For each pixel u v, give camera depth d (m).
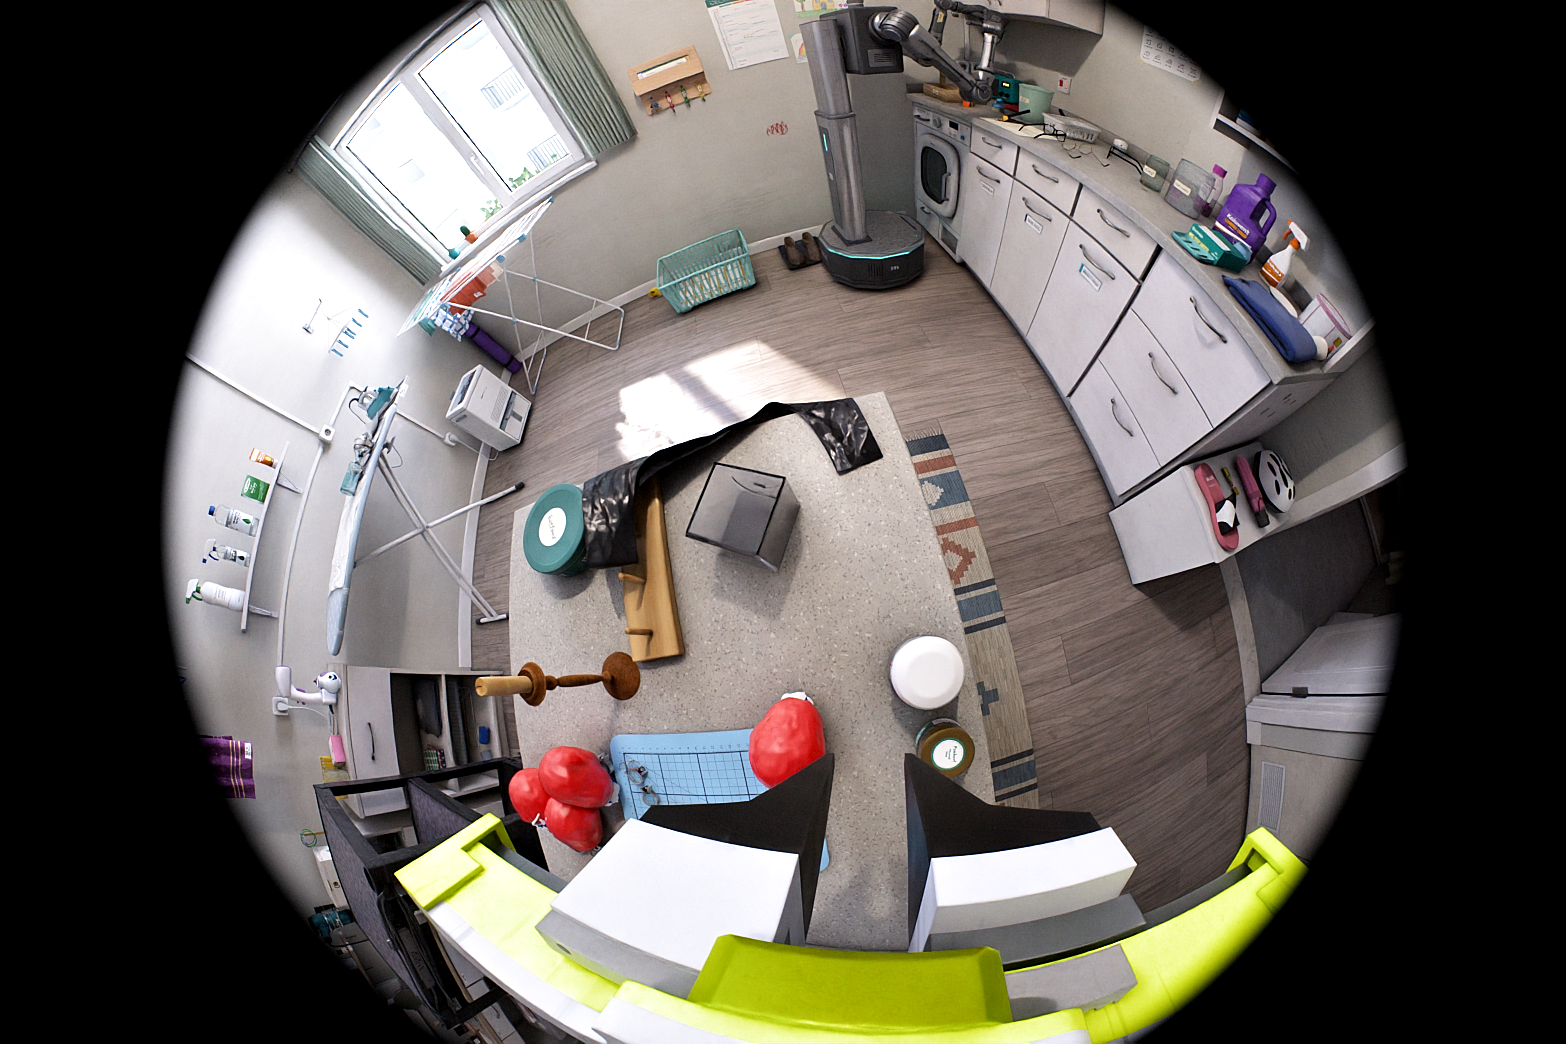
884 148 1.332
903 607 0.337
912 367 1.460
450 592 1.543
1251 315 0.291
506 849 0.050
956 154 1.030
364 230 0.723
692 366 1.743
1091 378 0.965
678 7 0.447
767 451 0.421
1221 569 0.870
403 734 0.975
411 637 1.218
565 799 0.269
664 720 0.352
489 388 1.636
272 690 0.406
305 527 0.724
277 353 0.481
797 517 0.388
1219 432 0.503
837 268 1.587
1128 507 0.962
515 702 0.399
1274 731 0.463
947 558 1.197
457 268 1.365
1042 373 1.318
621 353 1.937
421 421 1.463
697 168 1.356
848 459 0.389
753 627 0.364
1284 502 0.454
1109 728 0.870
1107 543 1.064
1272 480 0.486
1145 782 0.746
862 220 1.333
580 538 0.393
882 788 0.288
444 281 1.393
